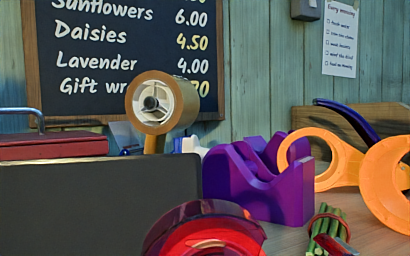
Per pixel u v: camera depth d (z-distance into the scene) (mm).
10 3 475
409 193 372
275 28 741
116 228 198
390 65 988
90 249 196
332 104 381
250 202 298
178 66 602
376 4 934
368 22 919
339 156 381
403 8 1007
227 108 686
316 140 711
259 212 293
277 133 485
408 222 255
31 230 193
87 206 197
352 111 375
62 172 197
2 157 295
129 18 550
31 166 195
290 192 274
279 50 751
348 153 378
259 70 724
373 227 270
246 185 300
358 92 913
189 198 205
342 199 355
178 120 425
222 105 659
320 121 698
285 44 760
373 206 280
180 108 422
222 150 314
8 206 192
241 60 697
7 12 474
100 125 538
